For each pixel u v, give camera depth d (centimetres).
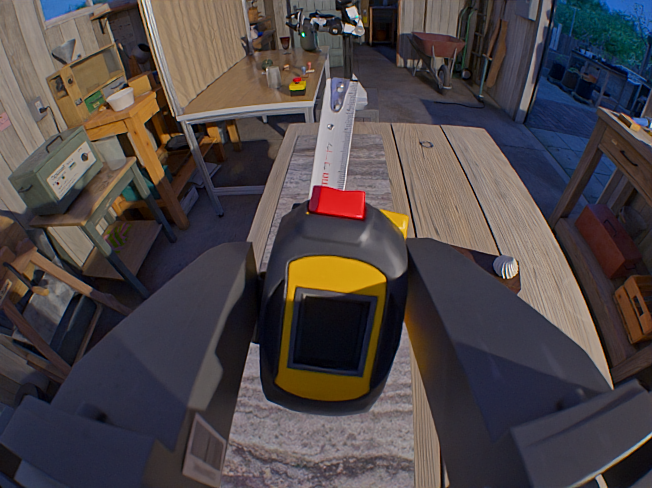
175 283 7.6
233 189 161.5
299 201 53.8
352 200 8.4
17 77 73.9
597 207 115.3
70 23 95.3
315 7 329.4
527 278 39.0
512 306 6.3
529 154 216.5
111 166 119.2
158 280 146.5
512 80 252.5
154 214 147.0
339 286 7.8
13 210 87.4
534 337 5.3
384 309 7.8
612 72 276.9
